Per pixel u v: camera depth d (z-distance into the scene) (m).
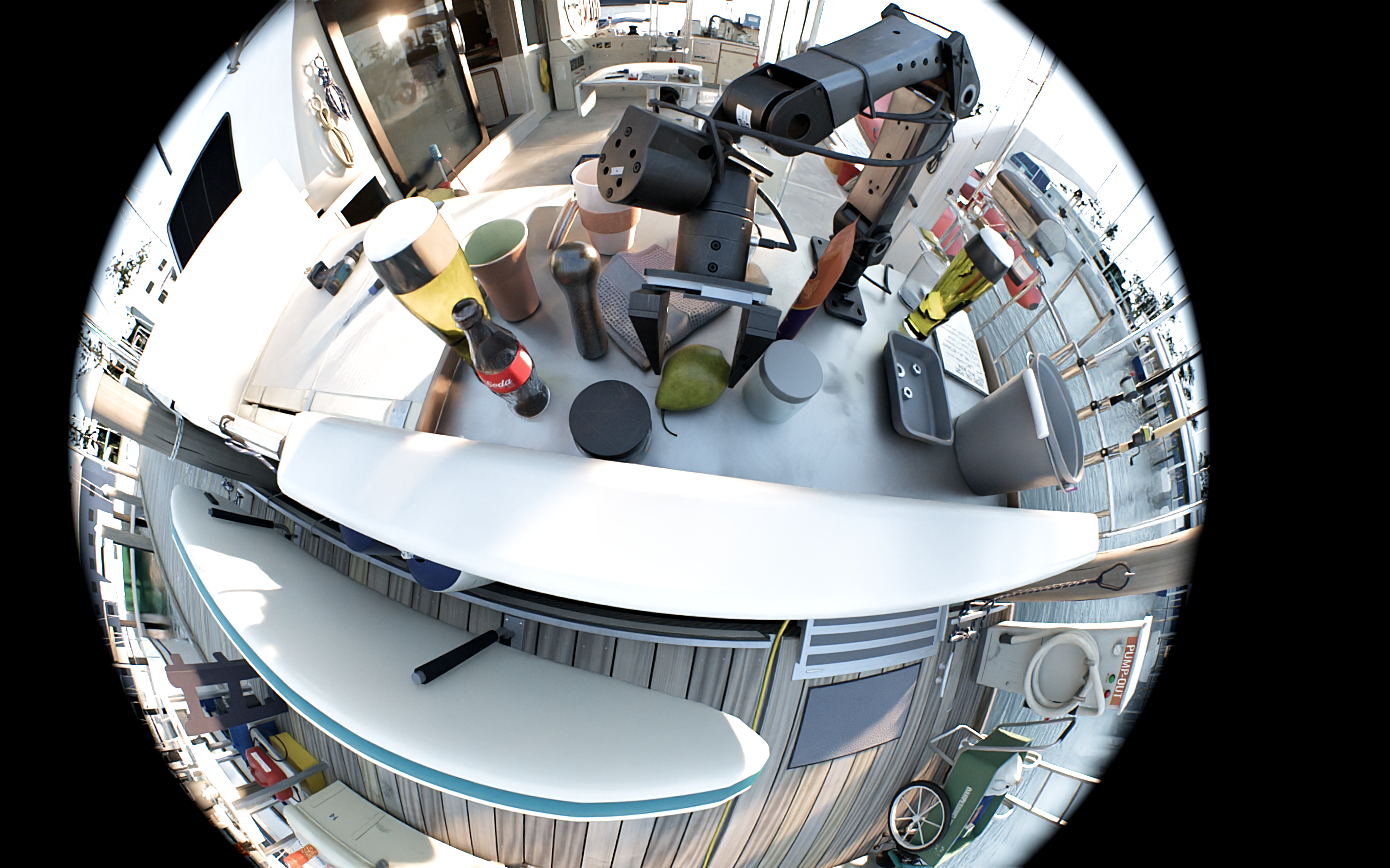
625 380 0.380
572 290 0.266
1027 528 0.129
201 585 0.260
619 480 0.146
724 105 0.153
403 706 0.385
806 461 0.352
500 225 0.315
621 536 0.137
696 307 0.377
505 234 0.326
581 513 0.140
